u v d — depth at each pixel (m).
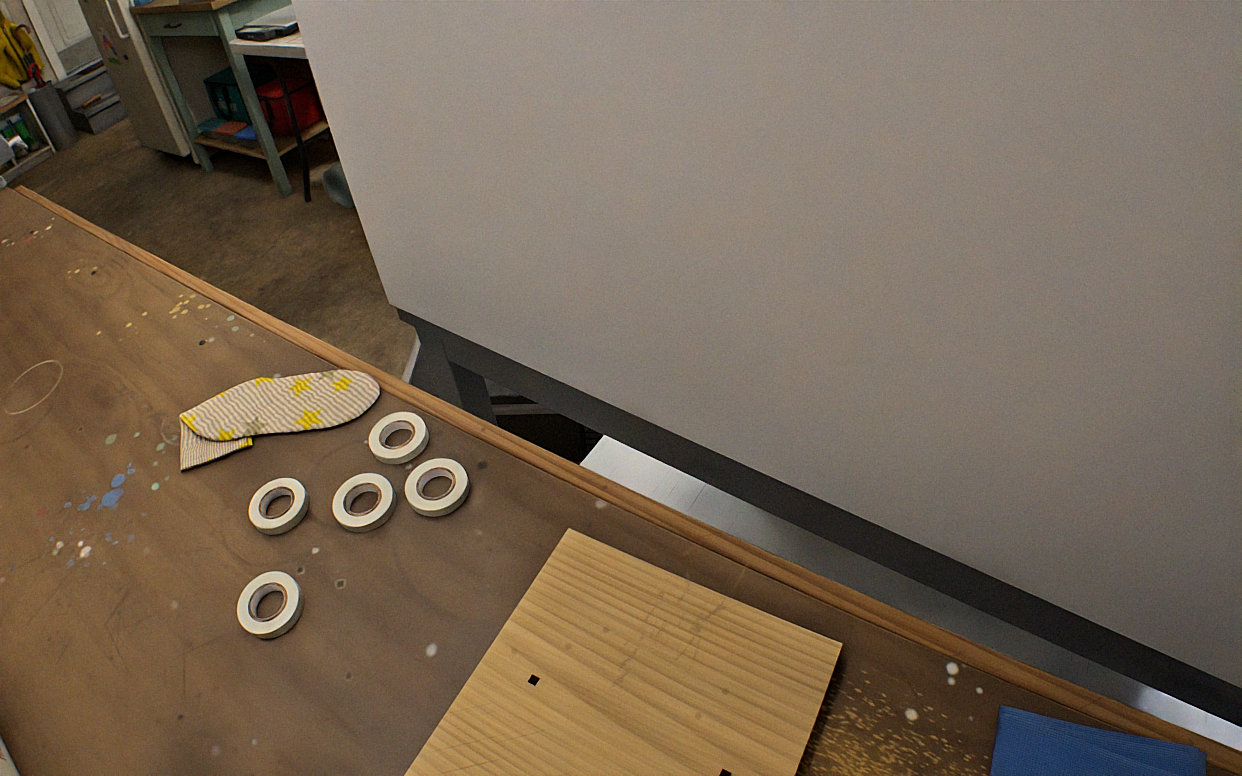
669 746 0.335
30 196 0.931
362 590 0.422
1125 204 0.258
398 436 0.515
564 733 0.342
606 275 0.499
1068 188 0.271
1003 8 0.237
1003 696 0.352
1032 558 0.436
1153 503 0.345
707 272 0.440
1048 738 0.326
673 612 0.390
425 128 0.498
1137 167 0.245
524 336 0.619
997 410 0.376
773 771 0.323
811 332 0.423
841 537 0.577
